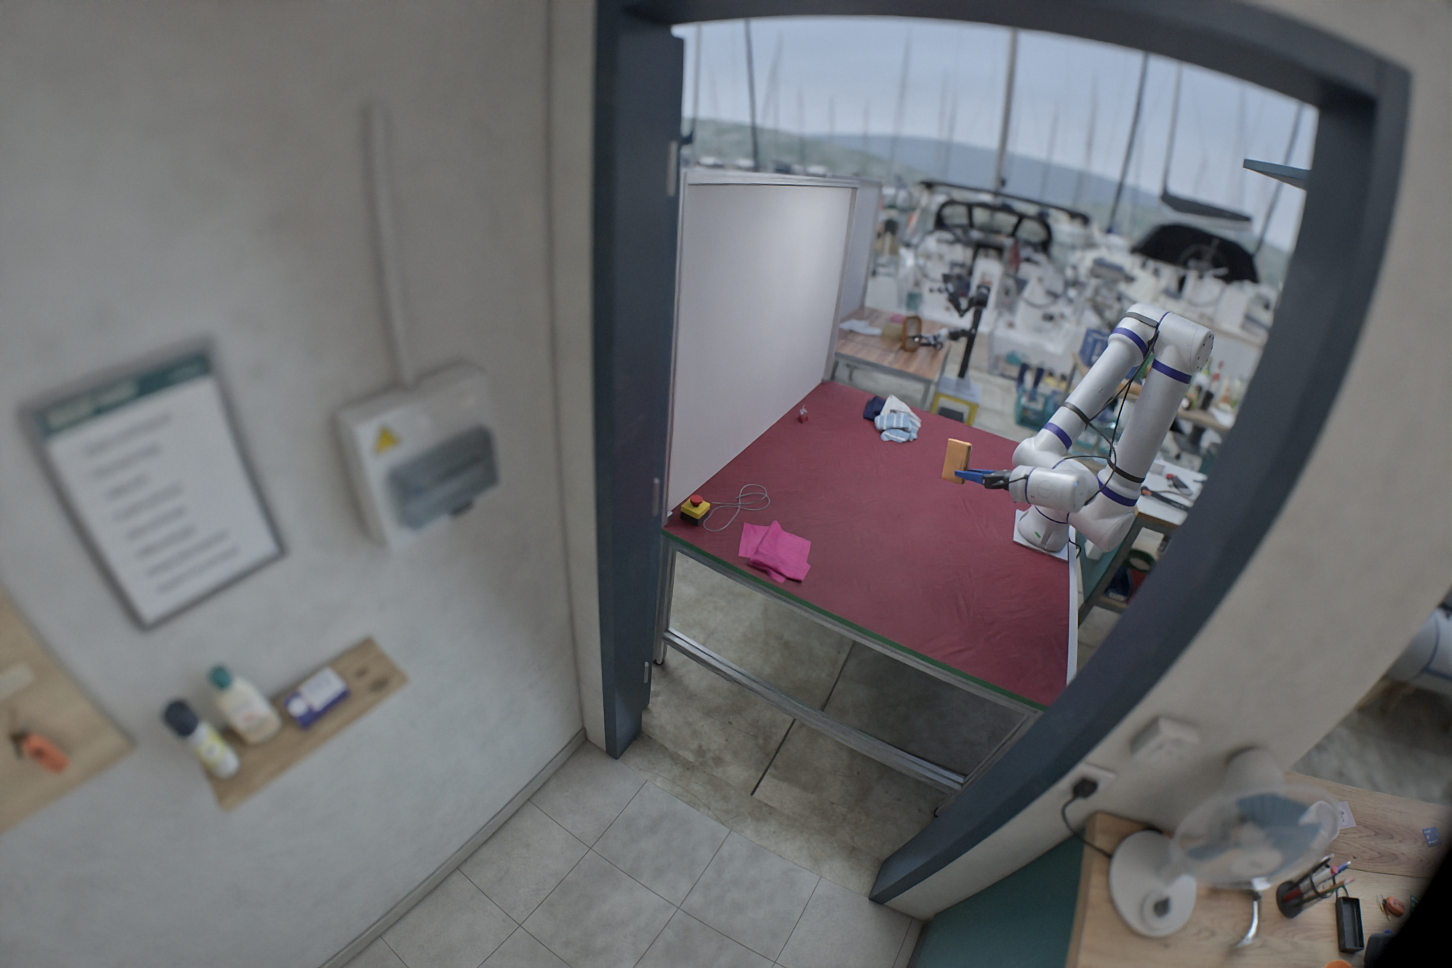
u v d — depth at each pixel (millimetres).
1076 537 2045
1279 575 340
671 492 1631
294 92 454
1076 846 570
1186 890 350
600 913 1060
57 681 320
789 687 1818
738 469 1898
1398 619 204
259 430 542
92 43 255
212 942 481
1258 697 365
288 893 650
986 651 1109
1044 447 1184
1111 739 535
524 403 944
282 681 625
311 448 611
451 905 1029
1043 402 4016
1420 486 186
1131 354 1104
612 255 802
